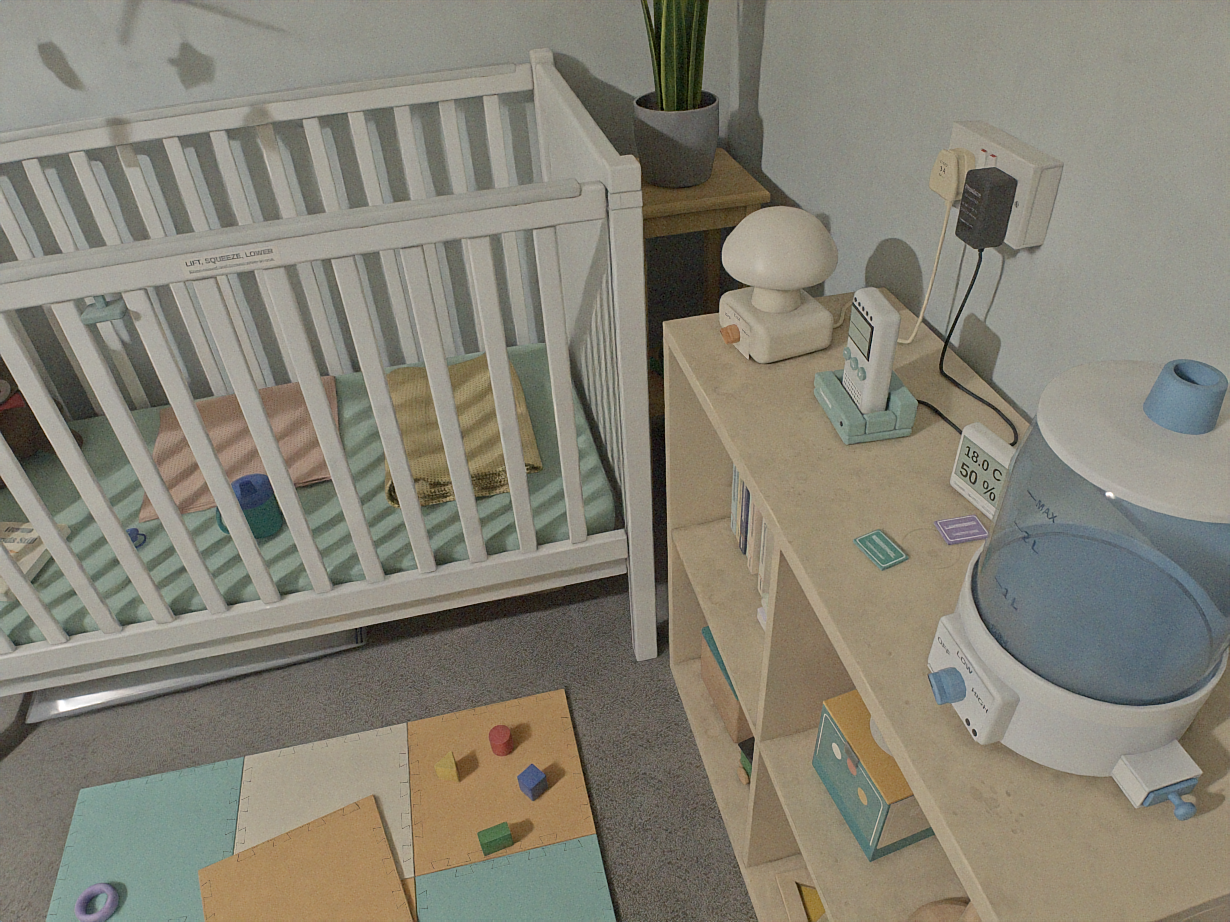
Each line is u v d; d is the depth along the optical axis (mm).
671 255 1829
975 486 765
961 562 726
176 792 1354
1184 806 511
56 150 1367
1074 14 732
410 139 1507
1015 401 933
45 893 1230
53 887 1238
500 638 1601
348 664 1566
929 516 773
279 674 1553
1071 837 528
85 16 1307
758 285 928
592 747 1406
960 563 725
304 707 1492
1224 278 635
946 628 596
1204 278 654
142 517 1398
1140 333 733
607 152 1059
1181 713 515
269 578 1236
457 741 1415
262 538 1356
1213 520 422
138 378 1706
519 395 1564
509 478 1229
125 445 1049
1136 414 473
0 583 1267
